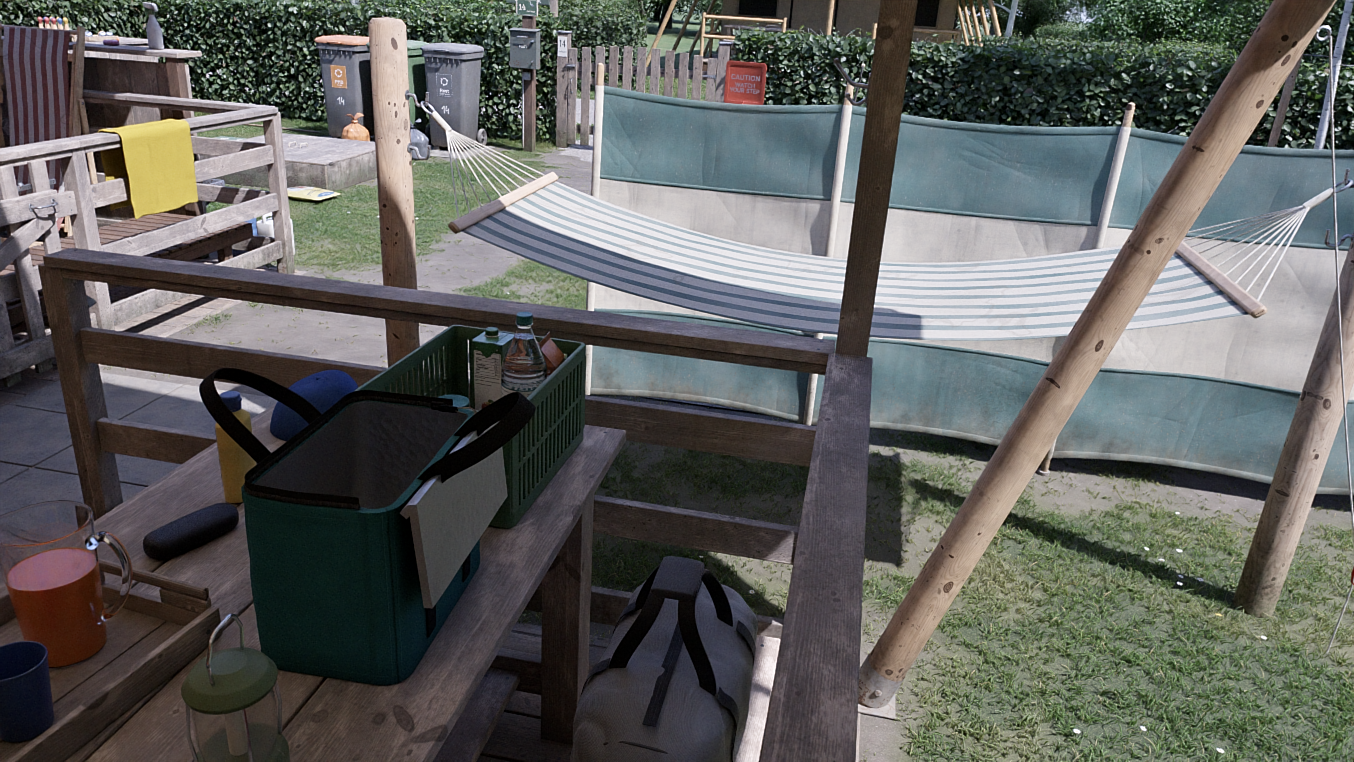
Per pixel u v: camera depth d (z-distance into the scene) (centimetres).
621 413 227.6
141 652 132.5
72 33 537.6
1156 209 189.1
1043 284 282.0
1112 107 940.3
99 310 421.5
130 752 116.9
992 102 953.4
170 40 1122.6
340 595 125.4
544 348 190.7
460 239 656.6
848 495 148.4
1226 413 355.5
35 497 315.2
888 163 192.5
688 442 226.6
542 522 172.4
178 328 468.4
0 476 326.4
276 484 132.0
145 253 447.0
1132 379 357.8
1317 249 329.5
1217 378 352.6
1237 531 338.2
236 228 528.5
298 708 125.9
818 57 966.1
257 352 244.3
